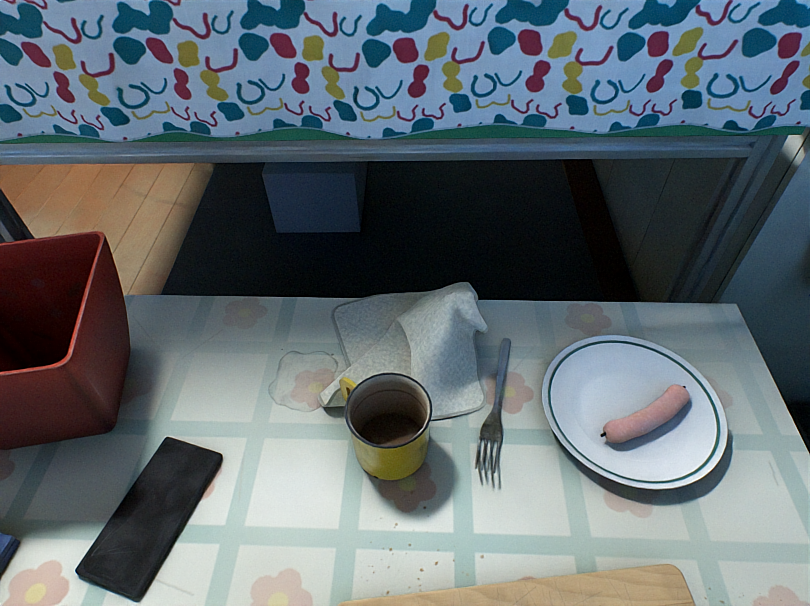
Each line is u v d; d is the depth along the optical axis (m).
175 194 2.188
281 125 0.771
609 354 0.676
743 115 0.728
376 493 0.577
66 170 2.316
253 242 1.632
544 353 0.695
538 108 0.741
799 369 1.320
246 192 1.799
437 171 1.857
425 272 1.533
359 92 0.705
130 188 2.221
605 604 0.484
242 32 0.672
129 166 2.327
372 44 0.659
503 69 0.712
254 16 0.662
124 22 0.664
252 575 0.525
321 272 1.541
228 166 1.901
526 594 0.491
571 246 1.593
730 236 0.932
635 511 0.559
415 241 1.621
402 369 0.673
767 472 0.584
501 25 0.671
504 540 0.542
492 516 0.558
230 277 1.535
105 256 0.603
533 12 0.655
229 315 0.748
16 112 0.749
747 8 0.645
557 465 0.594
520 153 0.818
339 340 0.712
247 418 0.640
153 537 0.541
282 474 0.593
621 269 1.856
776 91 0.706
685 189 1.311
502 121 0.767
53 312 0.665
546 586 0.495
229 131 0.758
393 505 0.568
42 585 0.523
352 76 0.691
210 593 0.515
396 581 0.520
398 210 1.720
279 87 0.730
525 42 0.682
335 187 1.533
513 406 0.644
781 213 0.982
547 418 0.610
